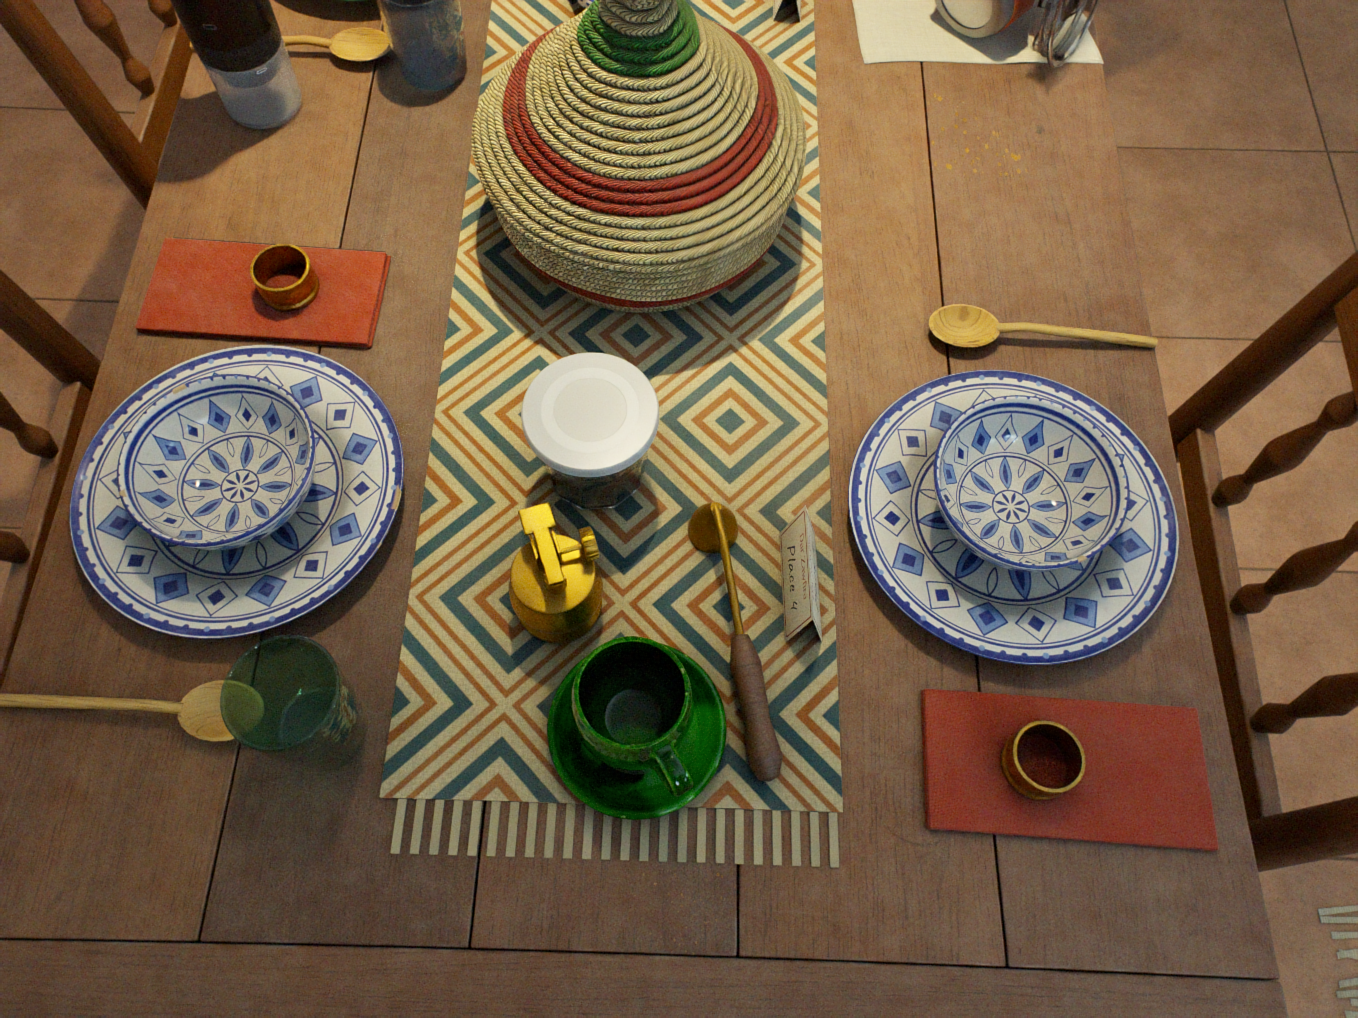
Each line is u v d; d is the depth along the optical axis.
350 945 0.697
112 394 0.859
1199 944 0.698
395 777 0.733
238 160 0.963
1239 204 1.908
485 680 0.762
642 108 0.759
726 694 0.760
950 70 1.023
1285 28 2.092
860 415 0.862
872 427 0.831
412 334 0.888
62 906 0.698
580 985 0.681
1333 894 1.419
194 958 0.685
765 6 1.053
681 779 0.661
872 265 0.925
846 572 0.804
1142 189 1.920
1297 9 2.114
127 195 1.880
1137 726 0.750
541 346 0.883
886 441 0.829
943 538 0.808
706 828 0.723
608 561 0.802
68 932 0.691
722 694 0.760
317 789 0.731
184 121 0.981
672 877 0.709
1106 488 0.780
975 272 0.923
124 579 0.773
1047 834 0.718
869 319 0.901
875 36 1.039
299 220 0.936
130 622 0.779
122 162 1.103
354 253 0.913
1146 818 0.723
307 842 0.716
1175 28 2.090
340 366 0.848
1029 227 0.944
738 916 0.705
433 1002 0.676
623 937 0.694
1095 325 0.901
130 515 0.742
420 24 0.933
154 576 0.776
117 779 0.732
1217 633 0.935
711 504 0.777
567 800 0.728
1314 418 1.724
